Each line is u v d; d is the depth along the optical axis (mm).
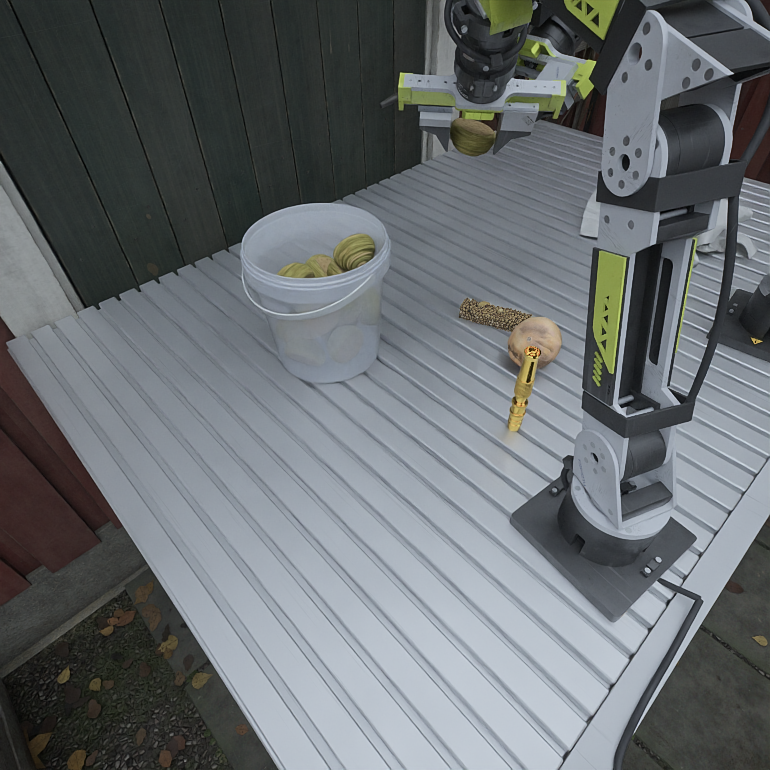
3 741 1118
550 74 624
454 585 549
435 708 468
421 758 444
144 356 824
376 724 461
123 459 674
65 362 800
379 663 495
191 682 1298
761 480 631
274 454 684
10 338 933
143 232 999
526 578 549
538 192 1171
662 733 1208
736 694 1261
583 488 528
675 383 742
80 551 1307
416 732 456
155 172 957
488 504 611
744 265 942
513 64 540
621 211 382
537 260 970
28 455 1095
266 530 594
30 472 1097
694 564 558
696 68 300
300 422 706
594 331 439
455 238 1032
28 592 1269
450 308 875
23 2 725
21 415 1040
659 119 341
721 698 1256
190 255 1093
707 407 710
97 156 880
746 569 1472
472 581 548
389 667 492
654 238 364
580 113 1824
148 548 582
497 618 521
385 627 518
